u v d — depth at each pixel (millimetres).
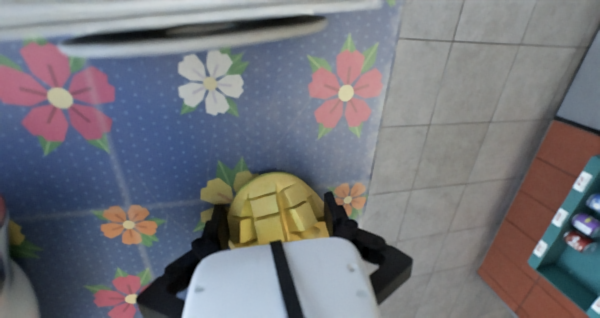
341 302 137
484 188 1508
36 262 224
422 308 1956
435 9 974
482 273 1850
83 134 188
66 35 161
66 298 248
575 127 1298
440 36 1027
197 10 79
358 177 268
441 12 985
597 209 1169
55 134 184
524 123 1353
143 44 93
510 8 1046
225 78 195
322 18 129
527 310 1574
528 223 1532
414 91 1110
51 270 231
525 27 1101
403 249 1576
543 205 1451
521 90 1250
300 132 230
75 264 234
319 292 142
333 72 213
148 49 94
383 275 172
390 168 1267
